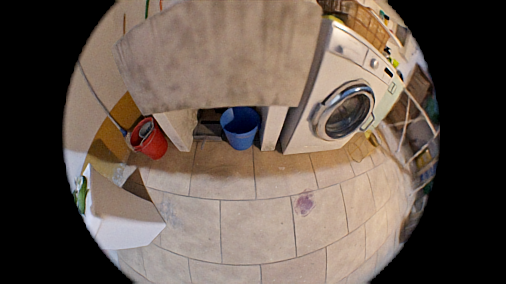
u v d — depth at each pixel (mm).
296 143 705
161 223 419
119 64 182
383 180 598
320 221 519
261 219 563
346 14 176
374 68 235
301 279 248
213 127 982
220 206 607
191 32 211
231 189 678
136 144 620
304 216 557
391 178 578
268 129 660
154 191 590
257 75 353
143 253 228
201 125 993
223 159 807
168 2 273
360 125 518
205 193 647
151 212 417
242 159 813
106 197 140
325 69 319
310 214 561
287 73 346
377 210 432
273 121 609
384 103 554
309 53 280
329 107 417
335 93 383
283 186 695
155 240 354
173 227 462
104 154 396
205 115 1081
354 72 302
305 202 616
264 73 348
